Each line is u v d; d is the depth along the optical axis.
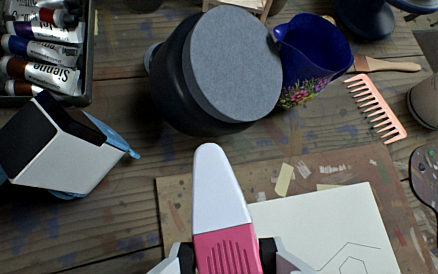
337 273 0.322
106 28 0.379
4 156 0.201
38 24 0.318
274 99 0.281
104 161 0.258
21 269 0.261
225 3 0.370
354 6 0.497
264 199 0.335
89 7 0.350
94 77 0.349
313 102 0.419
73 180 0.241
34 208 0.281
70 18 0.325
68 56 0.326
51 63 0.329
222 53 0.243
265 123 0.385
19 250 0.266
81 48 0.353
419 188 0.402
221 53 0.242
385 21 0.505
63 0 0.335
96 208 0.295
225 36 0.246
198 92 0.234
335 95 0.435
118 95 0.348
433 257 0.372
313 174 0.364
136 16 0.398
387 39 0.517
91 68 0.340
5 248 0.264
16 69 0.290
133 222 0.299
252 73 0.264
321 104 0.421
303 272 0.119
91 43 0.347
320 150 0.391
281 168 0.356
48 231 0.277
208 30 0.235
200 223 0.150
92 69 0.344
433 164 0.426
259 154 0.365
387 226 0.362
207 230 0.147
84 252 0.278
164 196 0.308
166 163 0.331
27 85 0.301
